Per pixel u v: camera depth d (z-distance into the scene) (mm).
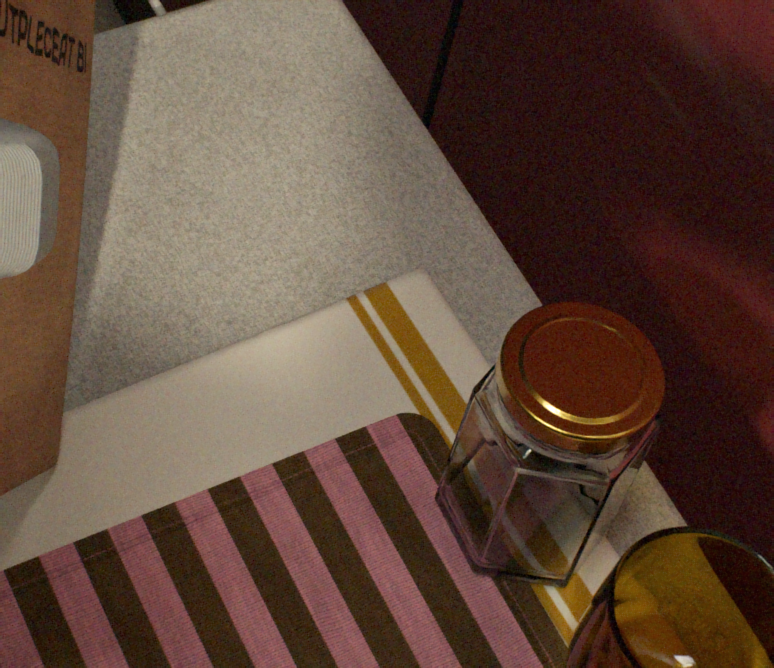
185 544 739
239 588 730
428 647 721
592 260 1168
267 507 752
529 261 1264
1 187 395
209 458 767
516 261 1286
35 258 405
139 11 2033
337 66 906
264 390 789
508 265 842
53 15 659
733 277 1006
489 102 1231
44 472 757
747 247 980
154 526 743
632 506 771
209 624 720
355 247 840
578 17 1068
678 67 981
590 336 680
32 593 721
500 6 1162
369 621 726
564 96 1122
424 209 857
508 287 834
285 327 810
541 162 1188
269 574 735
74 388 783
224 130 875
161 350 798
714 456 1105
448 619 729
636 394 667
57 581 725
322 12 927
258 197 853
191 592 727
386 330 813
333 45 914
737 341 1027
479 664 719
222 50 906
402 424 781
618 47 1035
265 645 716
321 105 890
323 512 753
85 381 786
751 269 984
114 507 750
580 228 1168
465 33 1228
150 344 800
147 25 911
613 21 1030
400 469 768
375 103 893
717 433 1090
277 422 780
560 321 682
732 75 933
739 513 1101
